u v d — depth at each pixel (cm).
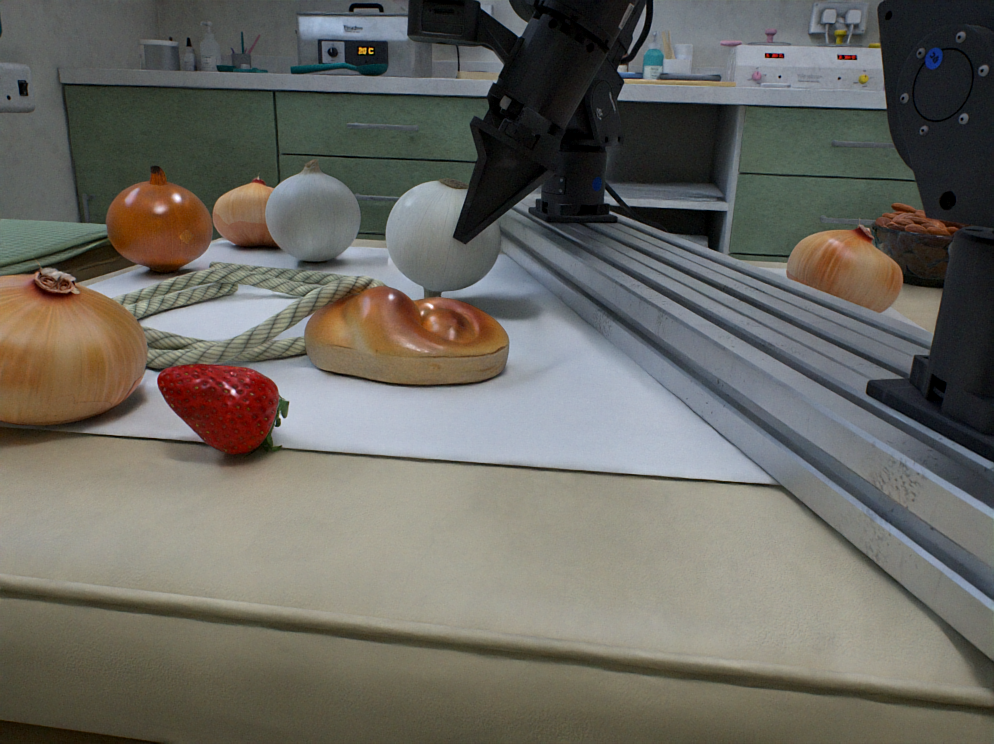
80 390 33.1
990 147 22.9
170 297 53.7
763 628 23.0
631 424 36.8
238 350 41.1
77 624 24.6
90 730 26.1
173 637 24.2
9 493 29.0
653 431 36.1
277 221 67.7
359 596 24.3
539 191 211.3
